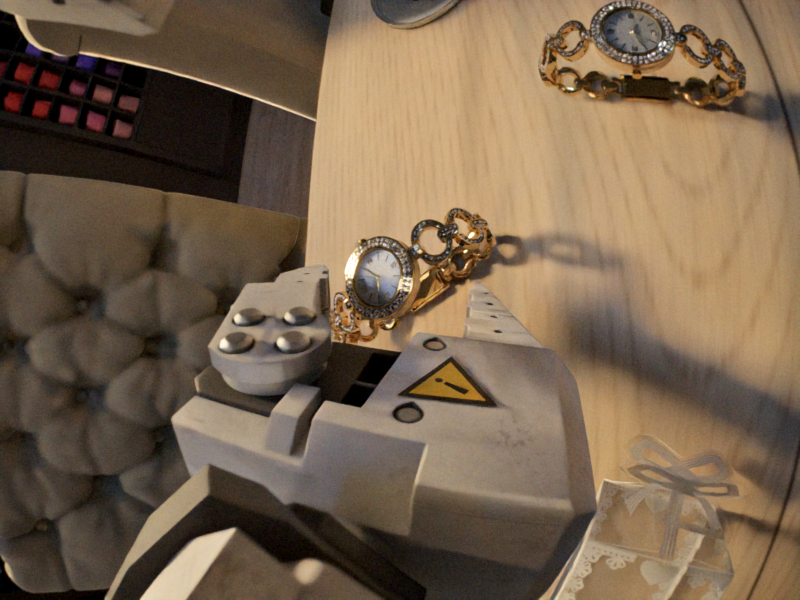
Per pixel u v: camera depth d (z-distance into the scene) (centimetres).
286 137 142.2
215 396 6.2
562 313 14.4
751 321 10.3
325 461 5.0
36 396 29.2
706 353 11.2
